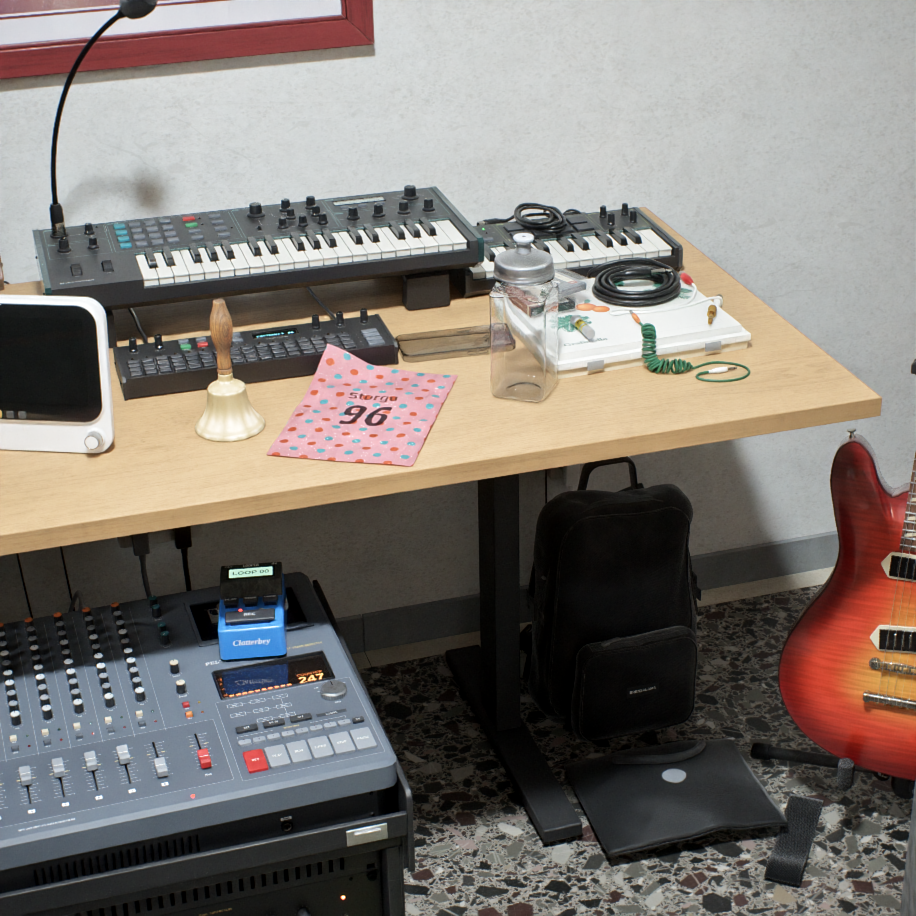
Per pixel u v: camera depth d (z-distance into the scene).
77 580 2.831
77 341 1.998
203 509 1.939
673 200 2.850
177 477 1.992
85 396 2.019
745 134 2.836
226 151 2.601
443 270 2.420
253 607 2.101
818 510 3.205
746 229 2.912
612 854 2.505
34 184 2.539
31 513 1.923
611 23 2.690
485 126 2.702
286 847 1.890
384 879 1.980
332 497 1.979
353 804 1.922
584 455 2.052
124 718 1.983
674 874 2.509
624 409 2.126
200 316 2.415
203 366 2.196
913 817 2.203
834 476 2.424
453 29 2.622
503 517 2.595
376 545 2.965
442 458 2.020
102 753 1.925
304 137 2.626
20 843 1.800
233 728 1.961
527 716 2.858
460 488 2.965
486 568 2.673
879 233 2.990
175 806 1.843
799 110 2.846
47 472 2.009
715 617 3.111
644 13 2.698
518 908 2.453
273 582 2.129
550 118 2.727
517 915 2.440
